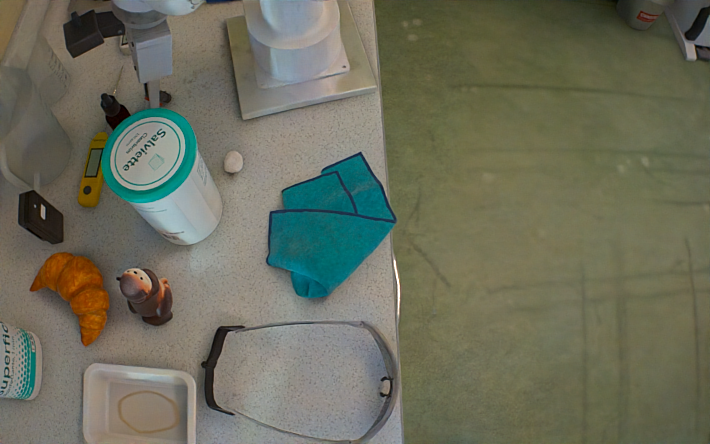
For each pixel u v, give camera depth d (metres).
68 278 0.573
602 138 1.757
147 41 0.520
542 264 1.590
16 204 0.662
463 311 1.536
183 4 0.457
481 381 1.464
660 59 1.912
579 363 1.483
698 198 1.689
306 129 0.709
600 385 1.458
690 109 1.830
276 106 0.702
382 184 0.684
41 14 0.774
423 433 1.410
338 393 0.592
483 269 1.581
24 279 0.624
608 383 1.460
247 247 0.650
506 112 1.776
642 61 1.900
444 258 1.591
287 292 0.632
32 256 0.636
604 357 1.489
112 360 0.594
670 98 1.842
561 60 1.872
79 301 0.570
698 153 1.758
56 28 0.778
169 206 0.531
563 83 1.833
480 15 1.932
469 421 1.423
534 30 1.919
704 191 1.701
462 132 1.742
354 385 0.596
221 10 0.784
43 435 0.552
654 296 1.558
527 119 1.770
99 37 0.507
